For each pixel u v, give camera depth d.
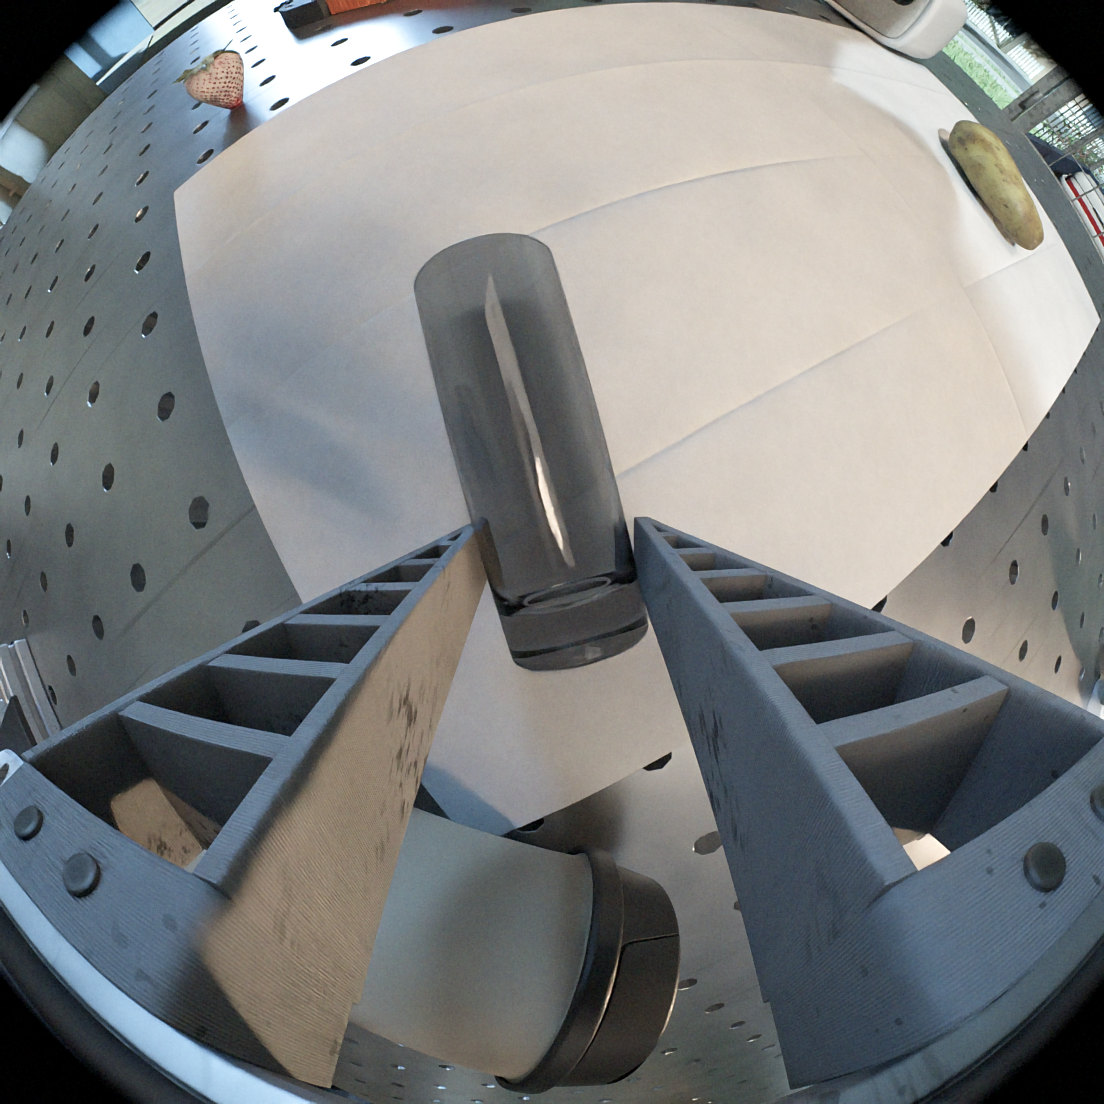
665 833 0.140
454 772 0.136
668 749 0.138
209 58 0.066
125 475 0.127
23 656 0.119
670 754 0.140
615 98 0.123
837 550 0.136
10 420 0.119
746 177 0.127
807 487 0.134
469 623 0.101
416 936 0.069
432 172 0.124
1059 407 0.137
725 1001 0.150
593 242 0.128
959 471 0.136
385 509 0.131
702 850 0.144
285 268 0.125
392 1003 0.058
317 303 0.126
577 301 0.129
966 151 0.103
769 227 0.129
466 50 0.118
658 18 0.118
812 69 0.121
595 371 0.130
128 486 0.127
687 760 0.138
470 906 0.079
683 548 0.089
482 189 0.125
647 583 0.103
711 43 0.120
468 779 0.136
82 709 0.131
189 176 0.117
